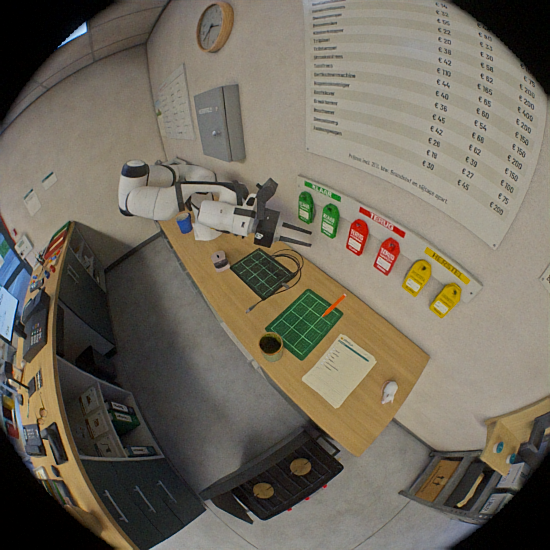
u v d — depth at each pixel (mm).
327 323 705
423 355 590
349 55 254
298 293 796
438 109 218
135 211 509
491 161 190
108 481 273
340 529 517
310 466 680
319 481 625
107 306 1669
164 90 1008
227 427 1142
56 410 314
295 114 502
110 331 1447
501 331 305
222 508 400
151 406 1179
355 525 523
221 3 201
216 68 553
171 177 679
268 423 1172
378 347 634
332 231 646
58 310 742
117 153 1474
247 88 545
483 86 98
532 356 201
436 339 535
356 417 489
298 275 853
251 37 345
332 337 673
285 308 755
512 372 272
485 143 180
